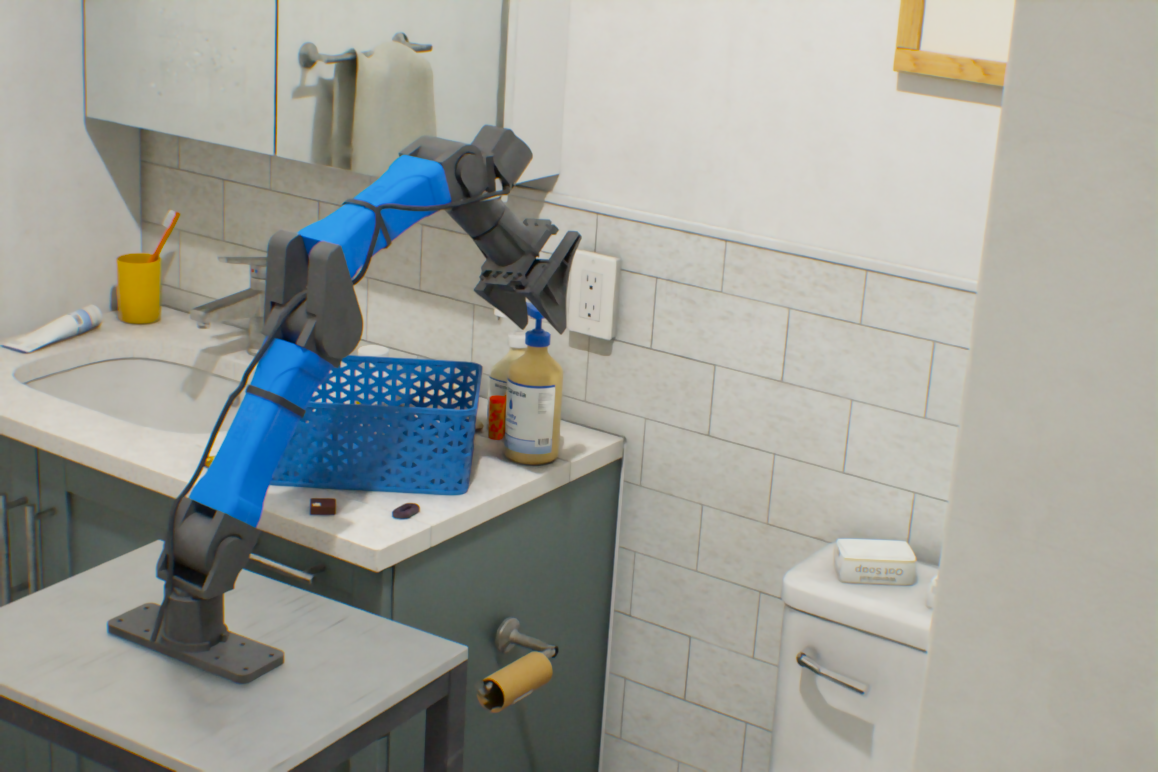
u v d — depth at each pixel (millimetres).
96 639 1901
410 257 2613
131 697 1787
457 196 2016
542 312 2119
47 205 2753
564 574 2429
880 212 2182
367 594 2107
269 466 1894
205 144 2798
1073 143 395
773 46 2211
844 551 2157
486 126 2097
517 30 2282
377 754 2163
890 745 2124
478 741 2343
